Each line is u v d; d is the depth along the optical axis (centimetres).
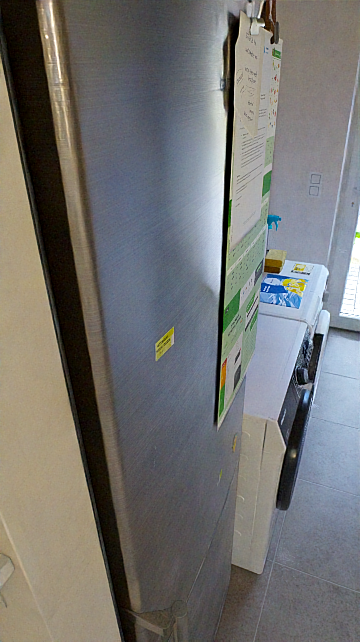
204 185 51.1
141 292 42.2
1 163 25.9
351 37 218.2
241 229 68.6
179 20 37.8
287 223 280.0
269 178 83.9
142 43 33.5
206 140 48.9
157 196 41.0
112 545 55.1
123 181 35.3
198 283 56.0
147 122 36.6
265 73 65.8
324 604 158.0
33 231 29.7
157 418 52.7
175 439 60.3
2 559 35.2
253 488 142.5
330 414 245.0
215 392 75.5
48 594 40.5
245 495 145.9
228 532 126.2
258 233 82.8
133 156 35.8
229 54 50.6
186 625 64.3
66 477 39.8
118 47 31.0
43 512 37.2
